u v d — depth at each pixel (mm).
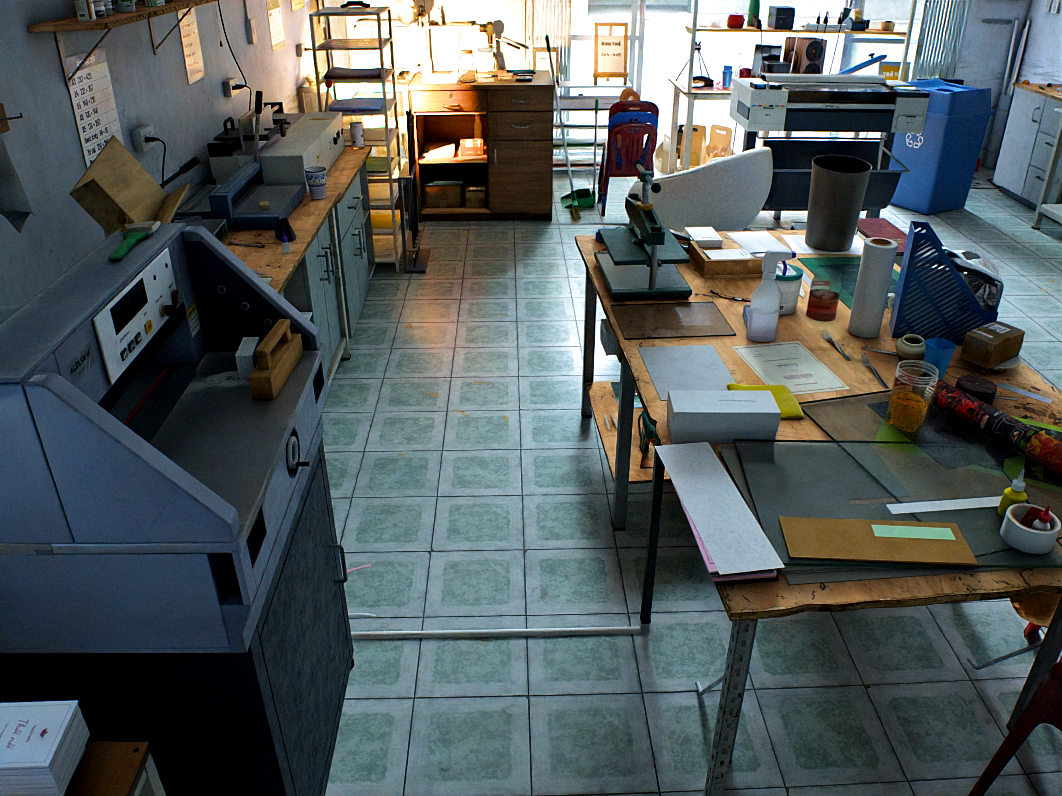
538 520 2874
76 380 1276
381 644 2375
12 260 2204
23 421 1155
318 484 1924
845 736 2094
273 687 1527
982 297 2276
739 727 2123
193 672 1431
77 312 1329
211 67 3740
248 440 1521
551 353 3990
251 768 1557
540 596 2548
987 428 1879
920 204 5934
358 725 2129
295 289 3248
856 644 2368
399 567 2662
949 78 6863
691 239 2985
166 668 1425
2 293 2158
